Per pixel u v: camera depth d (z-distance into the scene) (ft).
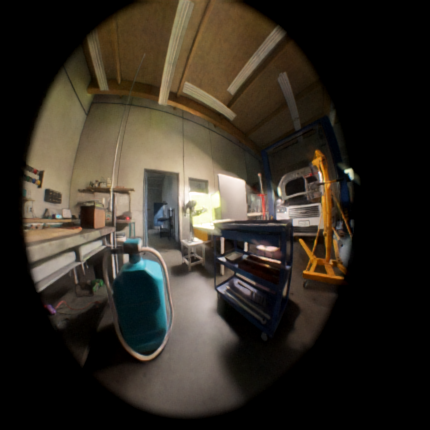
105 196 7.154
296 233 5.776
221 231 3.296
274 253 2.473
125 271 1.586
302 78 4.176
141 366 1.091
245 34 3.506
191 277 5.070
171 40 3.700
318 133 8.613
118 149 7.924
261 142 17.192
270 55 4.148
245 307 2.157
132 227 8.072
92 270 4.296
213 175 12.945
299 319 1.250
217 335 1.900
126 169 8.214
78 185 5.910
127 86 6.996
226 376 0.922
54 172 3.503
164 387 0.796
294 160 14.776
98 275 2.767
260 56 3.790
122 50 4.247
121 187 7.209
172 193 16.081
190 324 2.354
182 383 0.893
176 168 10.585
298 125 8.120
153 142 9.636
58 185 4.019
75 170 5.770
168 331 1.886
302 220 5.234
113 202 3.184
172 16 2.933
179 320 2.506
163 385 0.828
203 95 8.161
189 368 1.180
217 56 5.778
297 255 4.321
